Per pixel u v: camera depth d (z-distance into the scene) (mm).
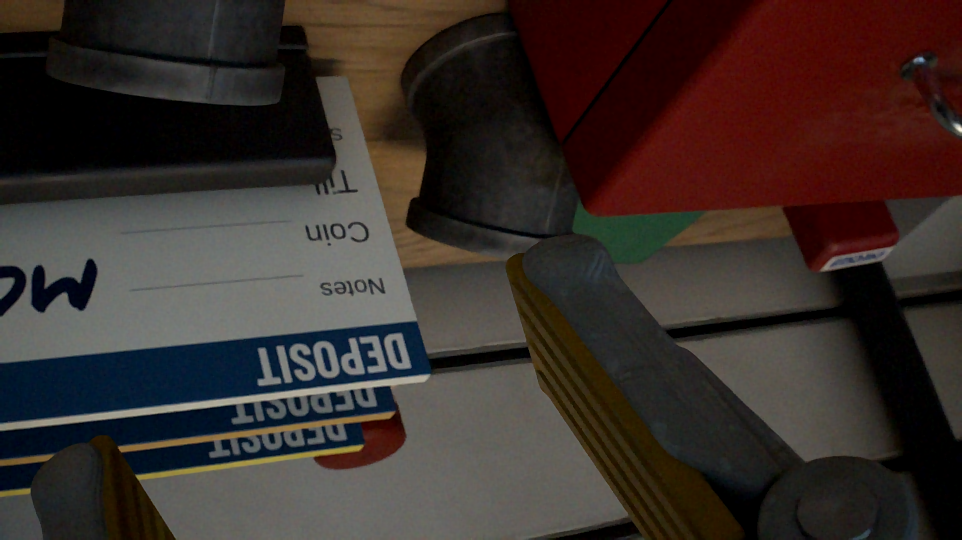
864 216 589
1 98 349
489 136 421
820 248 582
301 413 390
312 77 399
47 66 295
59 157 348
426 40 439
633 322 152
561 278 160
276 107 387
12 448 346
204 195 380
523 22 419
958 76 382
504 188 423
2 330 333
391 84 458
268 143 379
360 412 398
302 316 374
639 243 564
